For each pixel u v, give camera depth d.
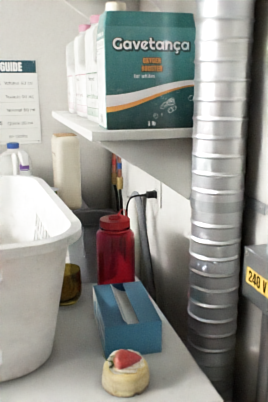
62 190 1.733
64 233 0.703
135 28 0.857
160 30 0.869
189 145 1.053
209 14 0.743
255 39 0.795
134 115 0.899
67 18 1.809
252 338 0.892
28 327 0.726
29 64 1.811
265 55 0.769
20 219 1.164
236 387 0.978
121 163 1.718
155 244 1.464
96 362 0.806
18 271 0.677
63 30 1.817
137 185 1.616
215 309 0.873
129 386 0.709
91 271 1.115
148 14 0.860
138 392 0.718
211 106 0.777
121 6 1.021
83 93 1.197
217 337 0.889
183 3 0.965
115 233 0.987
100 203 2.049
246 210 0.874
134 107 0.895
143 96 0.893
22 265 0.676
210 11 0.740
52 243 0.668
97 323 0.916
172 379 0.758
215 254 0.844
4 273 0.670
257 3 0.780
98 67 0.928
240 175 0.815
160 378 0.761
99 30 0.890
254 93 0.812
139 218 1.429
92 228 1.078
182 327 1.279
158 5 0.951
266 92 0.775
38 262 0.687
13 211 1.169
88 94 1.104
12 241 1.173
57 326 0.927
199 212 0.840
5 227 1.172
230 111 0.773
